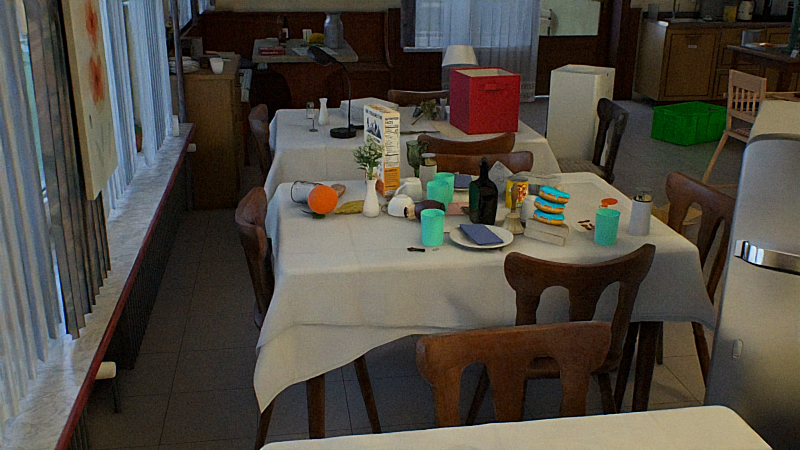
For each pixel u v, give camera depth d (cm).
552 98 455.6
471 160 327.4
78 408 184.4
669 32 798.9
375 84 783.0
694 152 660.4
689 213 441.7
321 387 245.3
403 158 366.3
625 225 261.5
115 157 247.8
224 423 282.4
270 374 227.9
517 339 180.2
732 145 685.0
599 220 242.6
